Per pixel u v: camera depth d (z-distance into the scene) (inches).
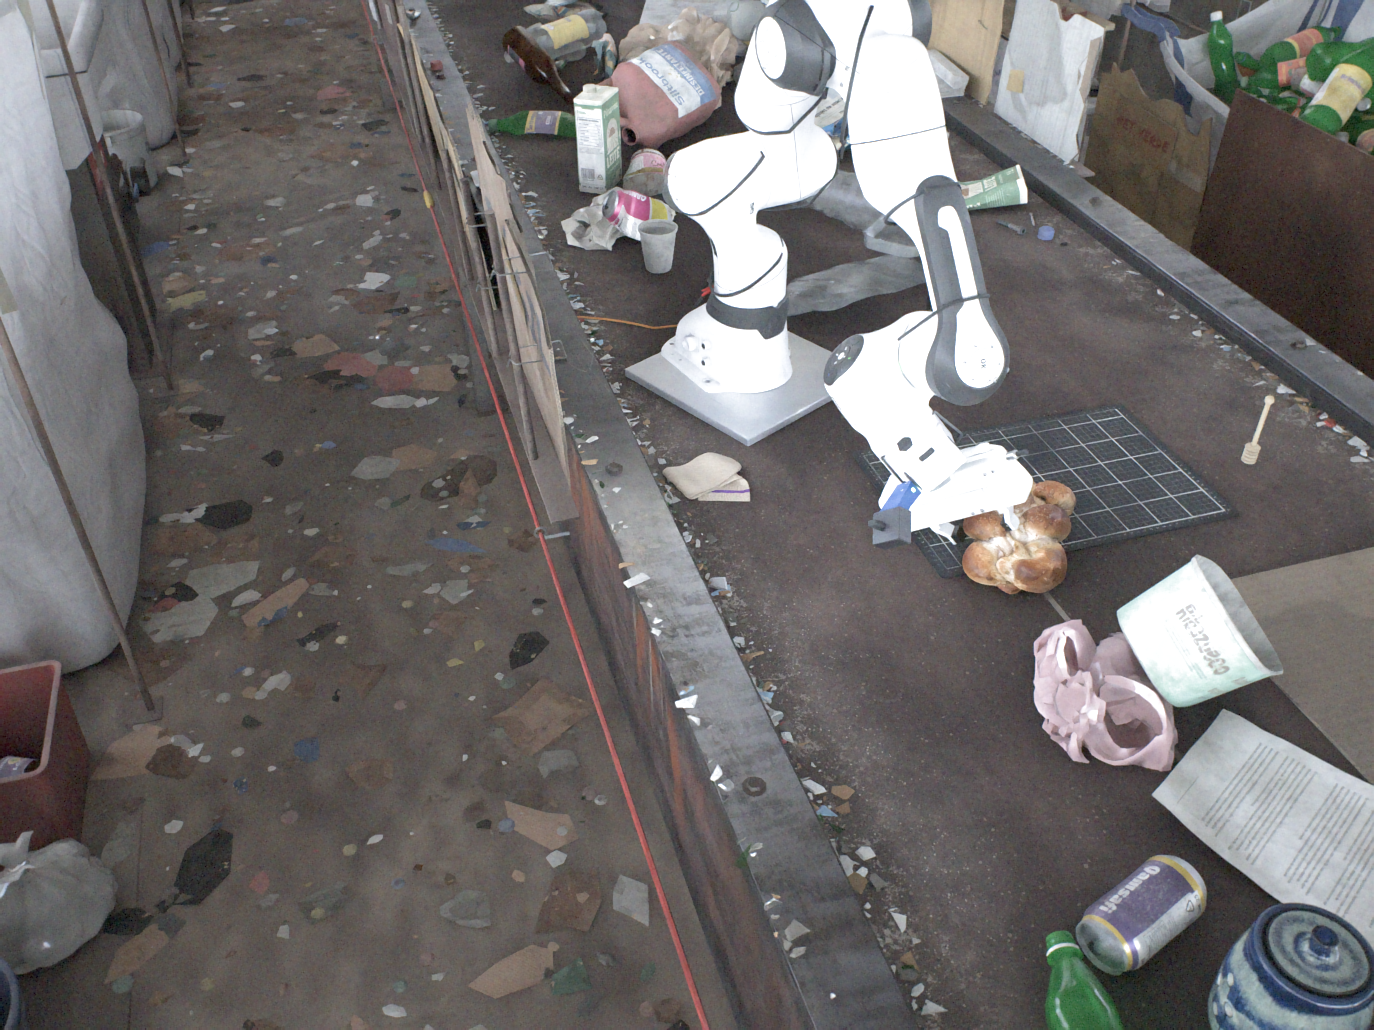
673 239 88.41
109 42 137.75
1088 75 99.09
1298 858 48.18
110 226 135.36
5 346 79.44
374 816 91.94
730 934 52.38
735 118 115.03
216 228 175.34
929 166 54.37
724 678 54.95
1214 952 45.38
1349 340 117.56
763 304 72.55
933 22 121.39
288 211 179.78
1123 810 50.60
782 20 54.93
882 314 84.48
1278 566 62.81
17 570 93.96
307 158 196.05
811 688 56.31
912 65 53.70
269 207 180.99
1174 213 139.27
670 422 74.04
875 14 55.74
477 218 97.57
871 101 54.20
